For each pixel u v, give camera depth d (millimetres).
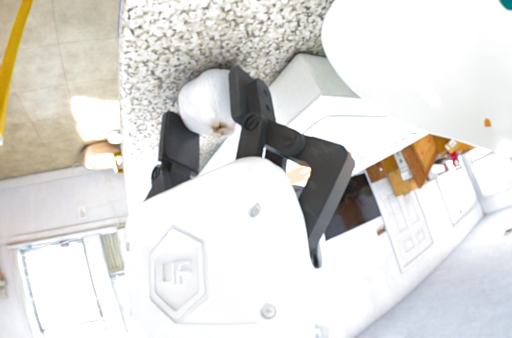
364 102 196
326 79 177
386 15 111
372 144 354
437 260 3501
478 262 2731
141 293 111
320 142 111
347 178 109
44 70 997
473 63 99
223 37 148
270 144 124
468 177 5001
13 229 1595
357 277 2782
